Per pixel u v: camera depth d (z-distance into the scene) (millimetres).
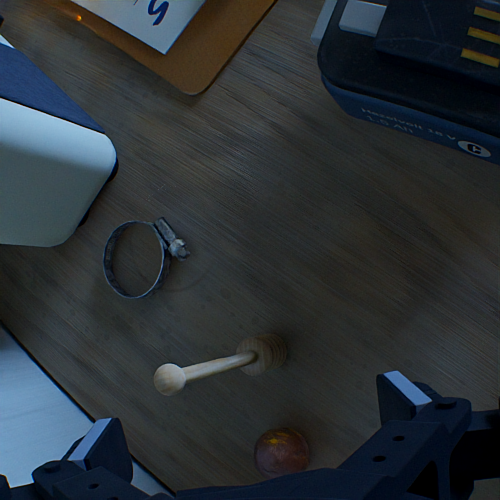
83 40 338
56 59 348
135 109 321
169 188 312
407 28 192
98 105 332
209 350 305
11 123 216
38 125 234
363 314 274
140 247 320
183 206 309
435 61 189
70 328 342
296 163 284
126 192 323
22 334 361
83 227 337
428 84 205
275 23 286
